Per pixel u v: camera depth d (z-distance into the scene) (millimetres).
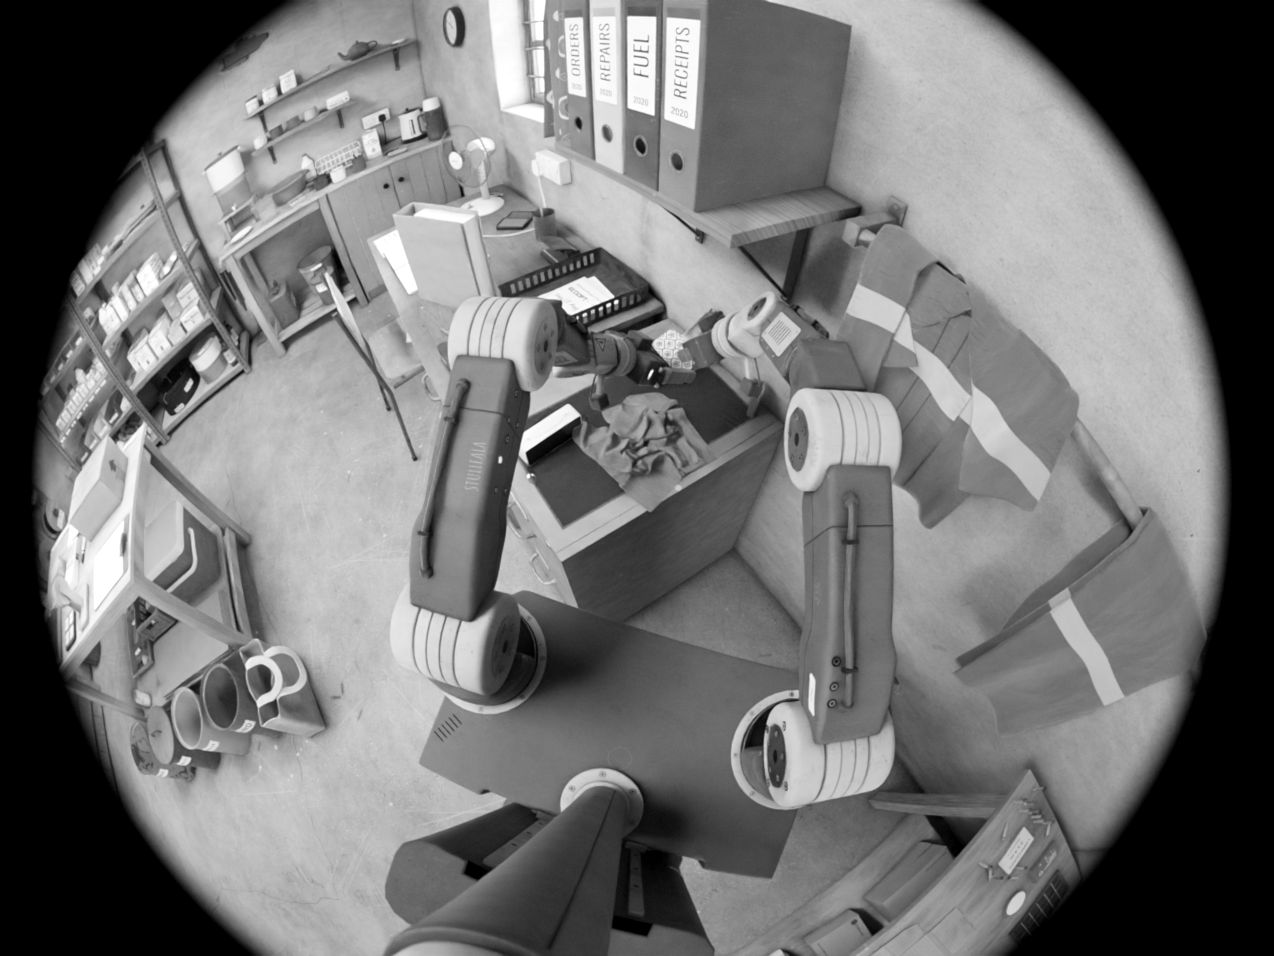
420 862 220
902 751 1241
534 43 1132
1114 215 217
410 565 389
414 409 2056
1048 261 361
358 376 2188
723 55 345
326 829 1109
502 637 420
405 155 1898
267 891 856
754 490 1321
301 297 2462
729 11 290
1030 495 456
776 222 526
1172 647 222
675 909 245
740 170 509
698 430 1075
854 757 326
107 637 1291
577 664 523
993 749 812
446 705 492
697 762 464
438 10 1177
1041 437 396
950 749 992
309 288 2509
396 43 1434
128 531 765
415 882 210
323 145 1833
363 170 1831
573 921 86
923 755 1132
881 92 411
